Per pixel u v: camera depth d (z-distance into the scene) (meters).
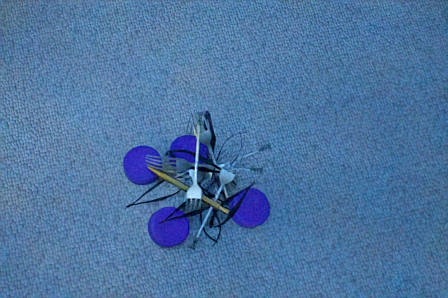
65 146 1.513
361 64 1.576
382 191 1.487
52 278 1.428
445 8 1.620
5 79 1.560
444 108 1.545
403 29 1.603
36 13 1.610
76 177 1.493
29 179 1.491
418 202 1.480
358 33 1.599
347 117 1.537
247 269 1.436
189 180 1.456
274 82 1.561
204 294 1.420
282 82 1.562
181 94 1.551
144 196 1.481
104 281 1.427
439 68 1.574
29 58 1.576
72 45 1.586
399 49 1.588
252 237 1.456
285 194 1.484
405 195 1.485
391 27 1.604
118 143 1.516
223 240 1.453
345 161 1.507
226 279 1.429
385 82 1.563
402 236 1.458
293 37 1.595
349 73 1.569
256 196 1.452
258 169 1.443
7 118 1.532
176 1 1.621
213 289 1.423
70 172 1.496
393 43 1.592
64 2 1.619
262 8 1.617
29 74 1.564
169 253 1.445
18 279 1.427
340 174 1.498
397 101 1.549
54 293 1.419
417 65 1.576
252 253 1.446
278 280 1.429
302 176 1.496
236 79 1.563
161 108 1.541
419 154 1.512
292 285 1.426
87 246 1.448
